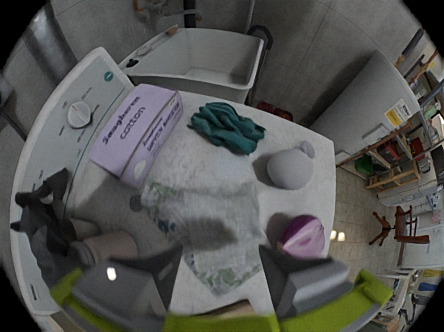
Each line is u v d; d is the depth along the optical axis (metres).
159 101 0.188
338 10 0.252
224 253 0.181
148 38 0.440
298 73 0.865
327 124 0.846
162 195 0.200
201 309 0.147
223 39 0.606
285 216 0.208
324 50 0.583
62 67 0.112
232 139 0.201
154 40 0.461
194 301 0.151
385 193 1.101
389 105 0.330
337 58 0.581
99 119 0.211
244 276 0.171
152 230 0.183
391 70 0.212
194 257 0.175
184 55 0.695
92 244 0.093
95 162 0.156
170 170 0.216
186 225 0.186
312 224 0.155
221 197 0.197
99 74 0.172
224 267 0.174
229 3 0.479
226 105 0.246
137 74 0.374
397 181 0.821
